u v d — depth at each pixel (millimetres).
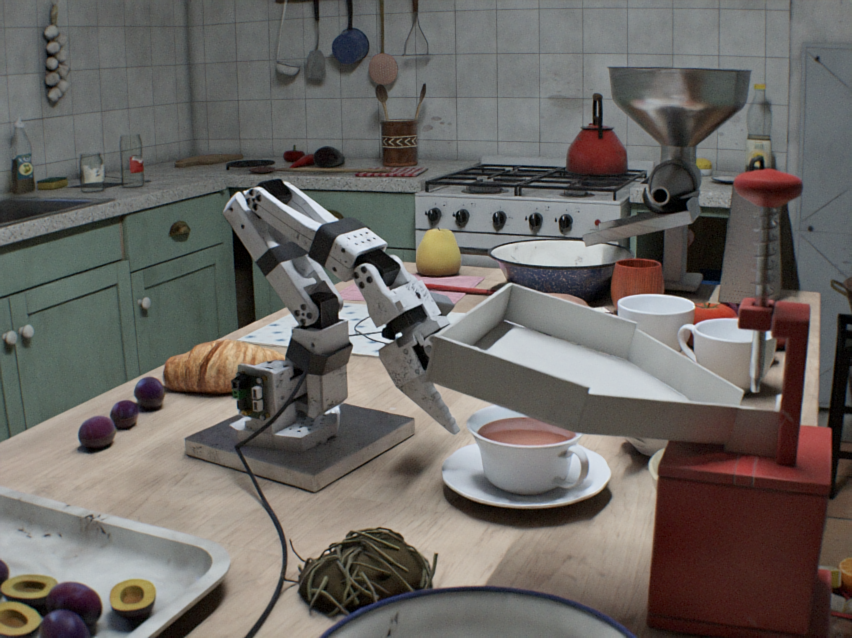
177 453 948
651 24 3011
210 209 3023
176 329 2922
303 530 787
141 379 1077
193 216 2942
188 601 636
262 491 862
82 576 703
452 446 959
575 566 720
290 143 3627
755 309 589
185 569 713
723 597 603
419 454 941
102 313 2596
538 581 700
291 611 665
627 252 1551
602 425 588
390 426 964
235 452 904
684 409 596
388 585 671
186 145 3759
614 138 2916
